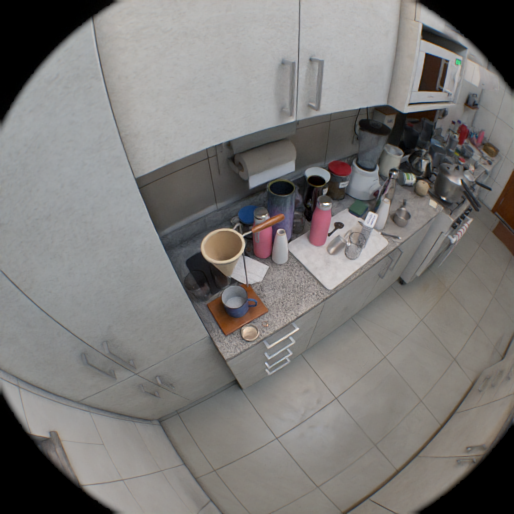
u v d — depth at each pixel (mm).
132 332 611
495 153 1970
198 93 425
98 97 237
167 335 717
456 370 1507
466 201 1389
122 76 315
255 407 1485
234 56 400
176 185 930
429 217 1207
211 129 502
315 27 415
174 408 1304
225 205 1149
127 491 540
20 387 414
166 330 696
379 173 1412
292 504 1062
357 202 1211
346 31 451
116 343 600
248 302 938
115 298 499
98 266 420
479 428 775
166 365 850
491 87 792
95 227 367
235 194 1137
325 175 1122
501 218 2447
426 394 1442
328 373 1606
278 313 927
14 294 313
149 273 515
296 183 1279
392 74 638
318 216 961
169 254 1084
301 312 927
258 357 1094
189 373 1021
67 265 371
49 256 334
